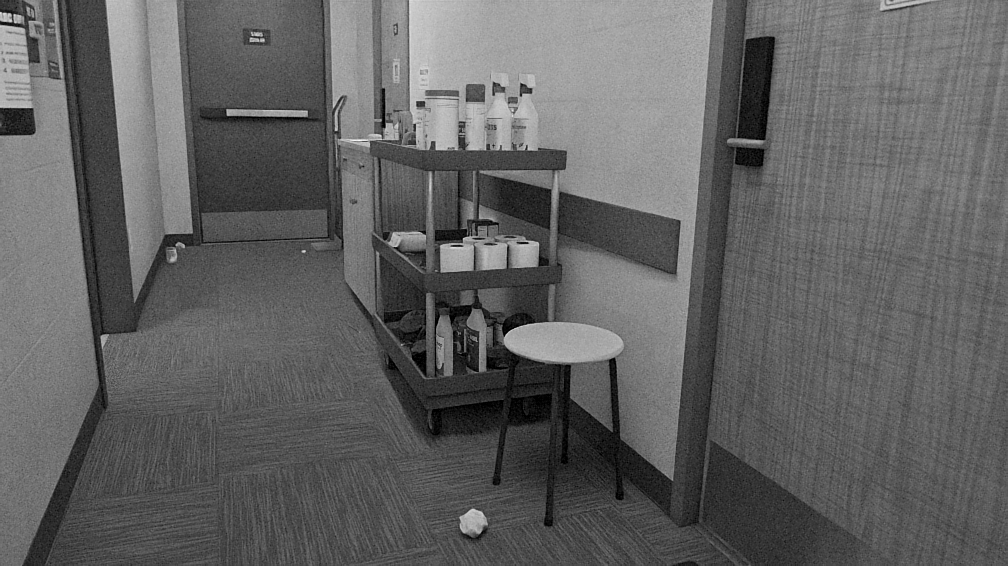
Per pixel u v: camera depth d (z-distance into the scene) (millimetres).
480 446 2237
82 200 2267
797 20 1398
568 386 2054
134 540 1694
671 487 1847
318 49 5492
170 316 3562
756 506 1605
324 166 5708
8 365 1448
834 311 1362
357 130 5702
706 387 1733
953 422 1143
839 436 1369
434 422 2259
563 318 2397
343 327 3449
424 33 3748
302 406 2508
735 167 1601
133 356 2970
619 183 2001
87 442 2127
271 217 5642
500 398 2272
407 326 2656
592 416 2239
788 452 1501
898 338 1231
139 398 2538
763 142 1405
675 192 1755
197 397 2562
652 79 1815
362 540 1725
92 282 2344
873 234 1266
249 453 2151
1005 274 1049
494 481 2001
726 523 1710
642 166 1887
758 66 1479
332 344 3191
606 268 2102
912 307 1201
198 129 5303
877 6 1224
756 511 1606
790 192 1449
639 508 1897
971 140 1084
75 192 2226
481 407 2538
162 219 5220
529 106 2161
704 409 1747
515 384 2270
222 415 2416
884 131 1230
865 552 1323
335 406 2516
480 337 2266
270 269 4682
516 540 1741
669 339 1822
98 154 3082
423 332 2635
